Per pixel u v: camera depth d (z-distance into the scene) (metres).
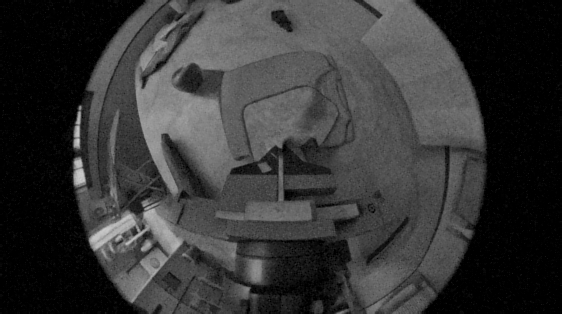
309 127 0.180
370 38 0.084
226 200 0.066
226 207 0.063
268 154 0.110
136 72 0.153
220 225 0.064
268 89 0.176
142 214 0.754
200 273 1.072
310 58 0.163
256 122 0.182
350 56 0.171
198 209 0.070
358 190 0.215
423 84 0.059
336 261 0.175
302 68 0.169
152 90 0.181
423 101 0.077
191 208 0.070
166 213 1.251
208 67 0.180
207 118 0.198
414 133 0.167
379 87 0.180
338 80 0.180
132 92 0.261
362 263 0.260
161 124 0.198
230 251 0.246
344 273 0.142
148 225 1.372
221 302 0.821
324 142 0.178
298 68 0.169
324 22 0.149
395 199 0.220
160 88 0.182
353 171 0.210
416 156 0.191
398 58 0.070
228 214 0.061
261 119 0.182
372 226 0.058
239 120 0.185
